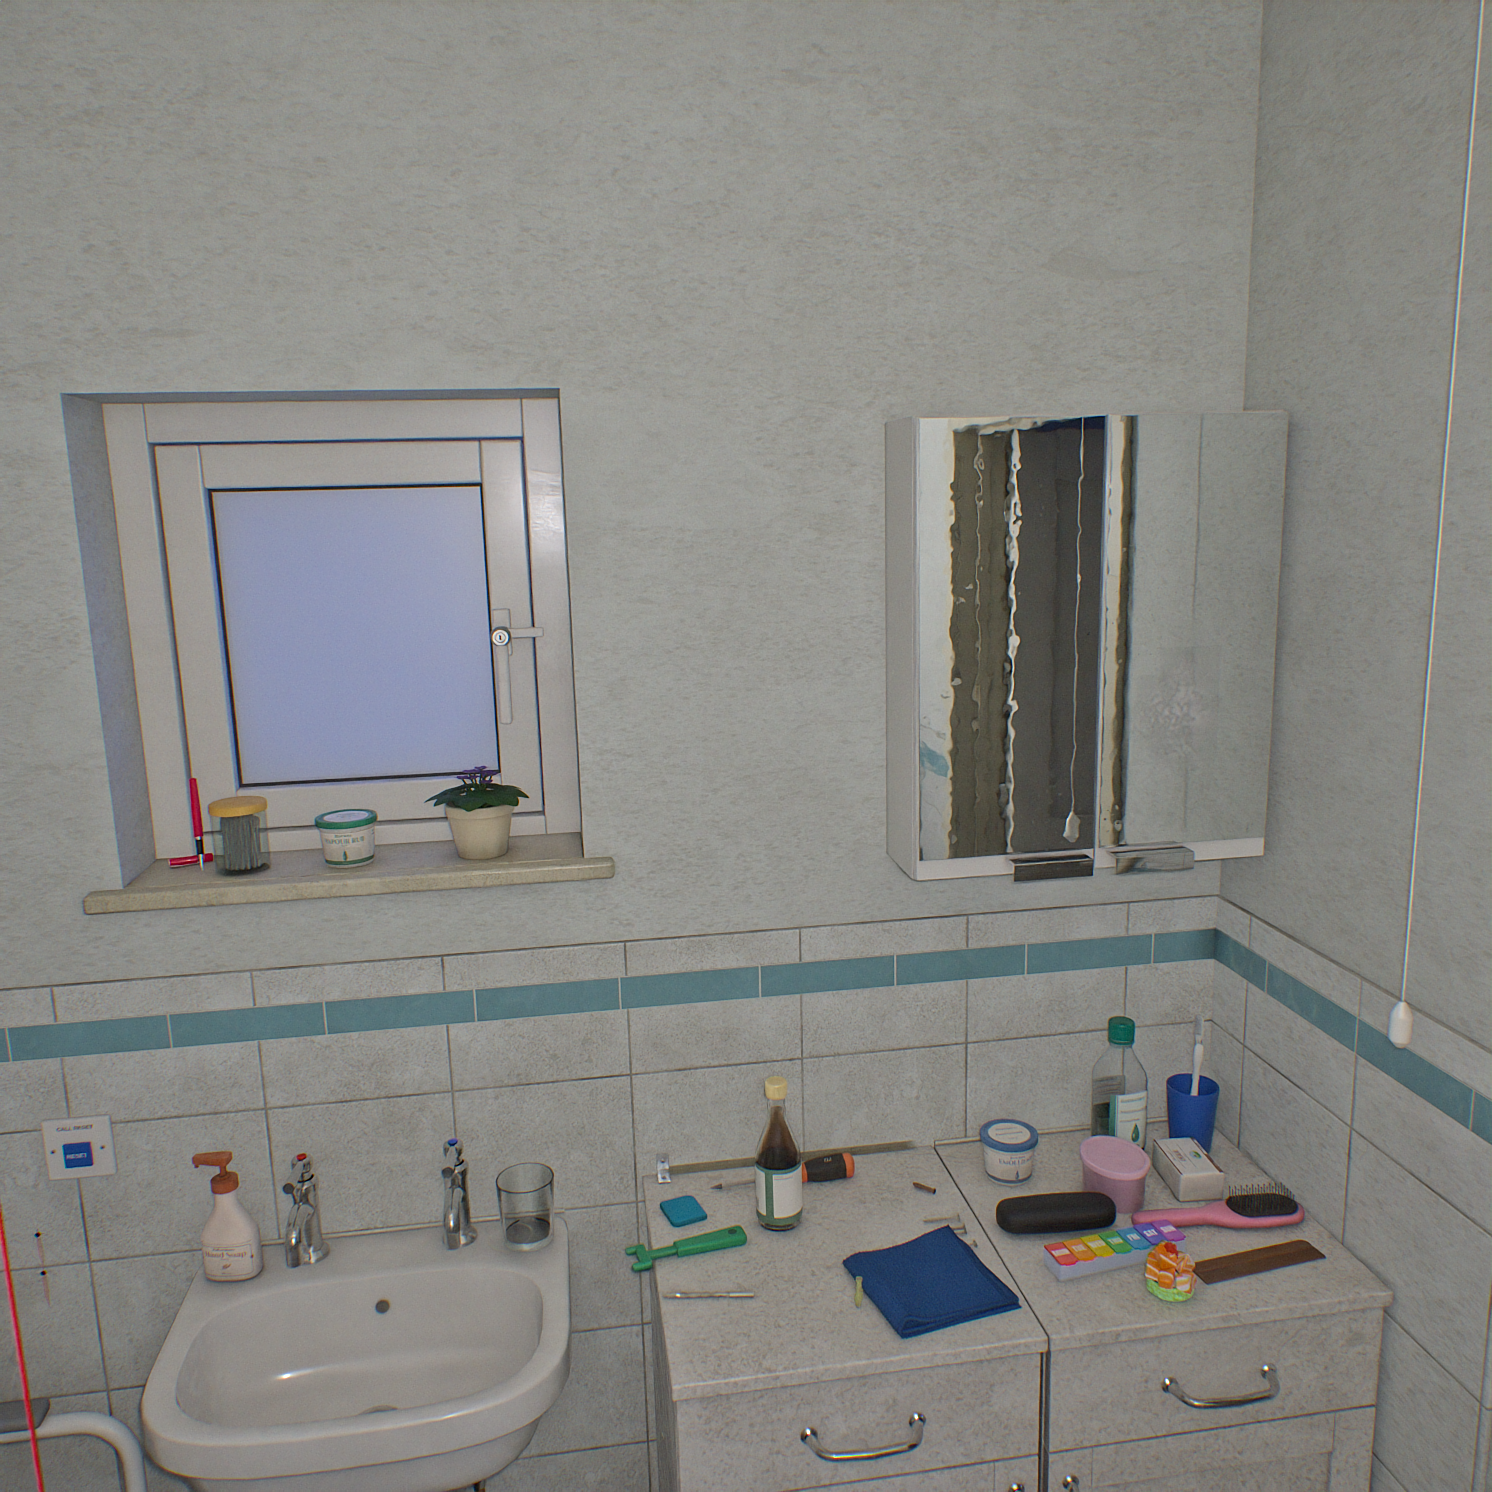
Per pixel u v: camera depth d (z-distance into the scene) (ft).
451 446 5.681
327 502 5.718
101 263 4.866
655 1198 5.712
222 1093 5.524
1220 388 5.678
